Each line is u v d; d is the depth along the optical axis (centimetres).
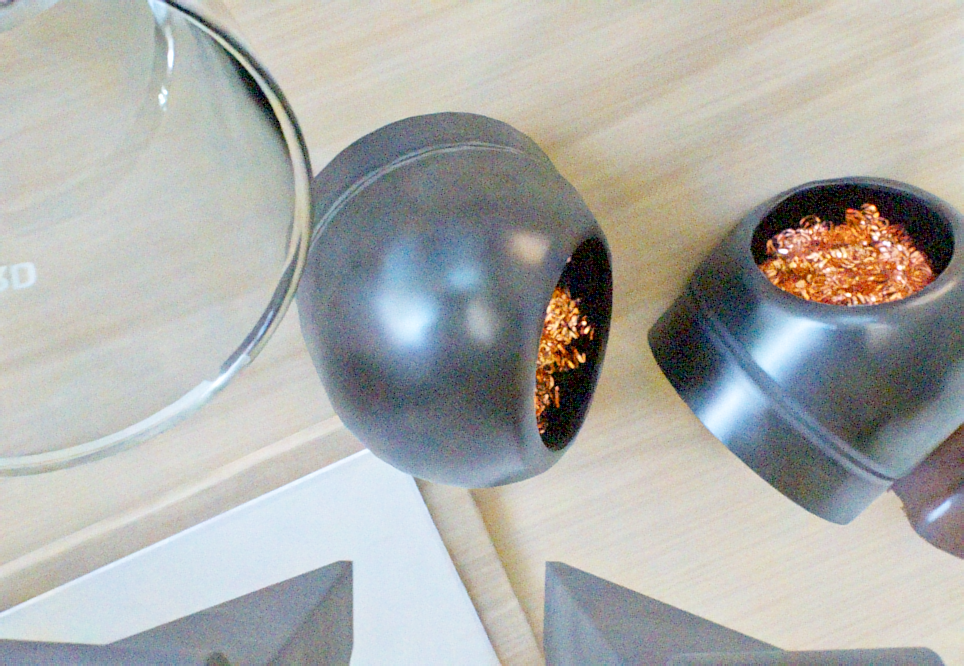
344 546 37.7
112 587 36.5
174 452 35.7
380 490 37.1
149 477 35.8
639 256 36.3
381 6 31.5
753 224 34.7
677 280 36.9
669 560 41.5
